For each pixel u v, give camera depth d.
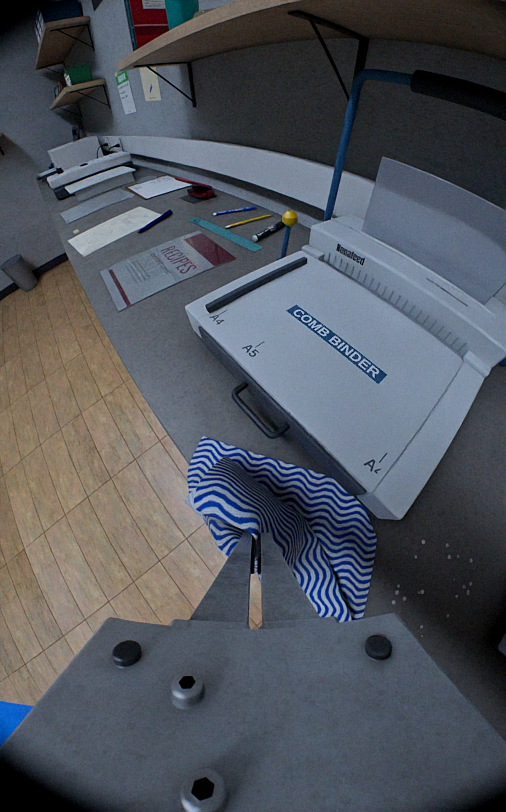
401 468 0.228
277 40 0.268
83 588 0.810
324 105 0.351
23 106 0.868
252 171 0.574
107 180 0.807
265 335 0.305
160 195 0.756
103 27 0.423
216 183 0.762
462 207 0.245
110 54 0.539
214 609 0.067
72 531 0.929
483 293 0.295
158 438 1.201
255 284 0.342
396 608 0.218
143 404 1.290
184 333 0.398
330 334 0.311
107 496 1.032
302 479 0.289
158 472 1.114
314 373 0.279
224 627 0.057
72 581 0.816
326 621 0.060
